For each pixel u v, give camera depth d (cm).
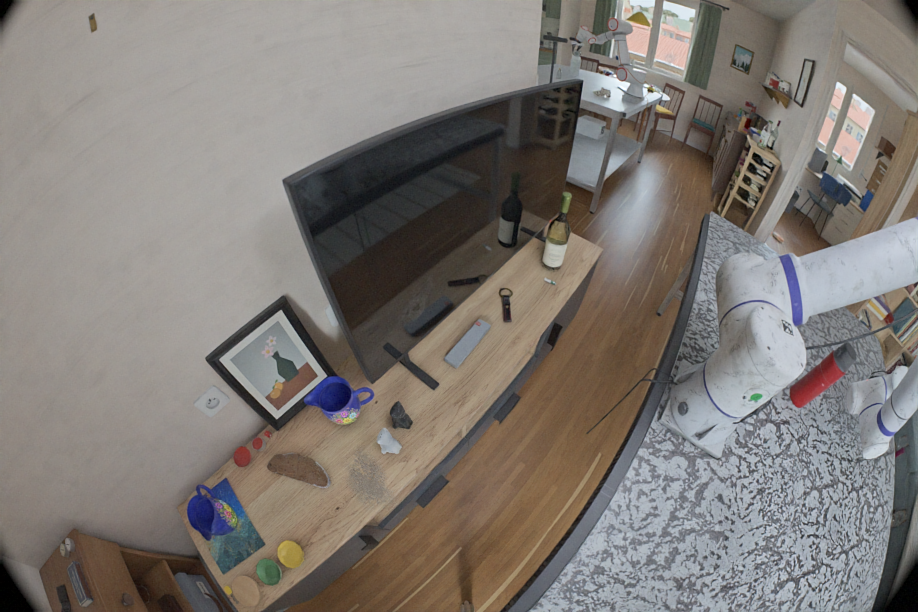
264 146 47.3
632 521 44.8
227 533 48.5
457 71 72.5
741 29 212.7
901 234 17.8
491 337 95.0
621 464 53.3
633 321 165.3
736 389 41.7
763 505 39.2
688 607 29.2
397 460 70.7
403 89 64.0
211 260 49.0
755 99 263.0
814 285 36.6
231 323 58.6
